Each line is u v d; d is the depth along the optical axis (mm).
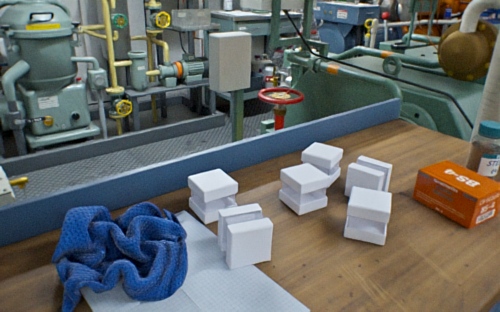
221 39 1420
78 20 2952
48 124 2478
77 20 2947
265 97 1634
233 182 543
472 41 1297
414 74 1615
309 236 521
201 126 3095
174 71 2899
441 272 465
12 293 416
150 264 446
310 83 1772
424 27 5474
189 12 2862
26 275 440
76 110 2568
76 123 2595
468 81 1525
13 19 2218
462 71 1349
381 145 806
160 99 3254
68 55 2422
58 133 2552
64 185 2287
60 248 417
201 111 3367
